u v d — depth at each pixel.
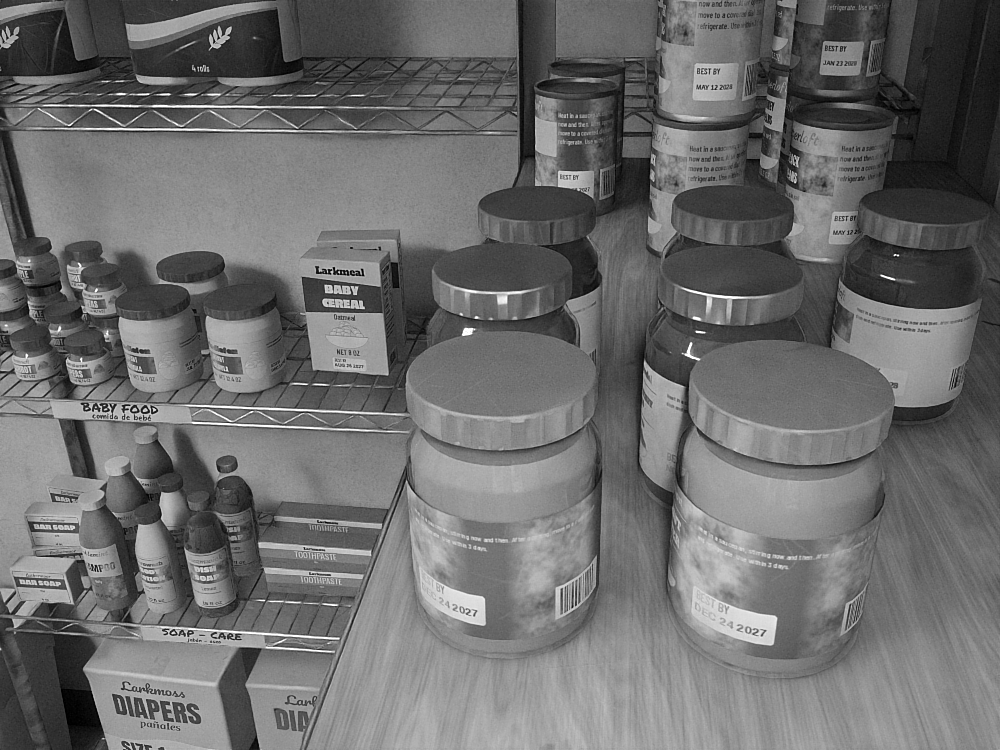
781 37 0.922
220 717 1.751
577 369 0.383
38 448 1.807
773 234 0.531
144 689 1.746
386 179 1.492
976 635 0.412
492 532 0.371
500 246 0.494
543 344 0.404
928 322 0.530
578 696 0.386
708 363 0.386
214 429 1.742
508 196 0.567
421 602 0.414
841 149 0.748
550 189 0.578
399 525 0.489
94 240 1.596
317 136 1.473
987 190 0.944
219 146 1.498
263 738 1.769
